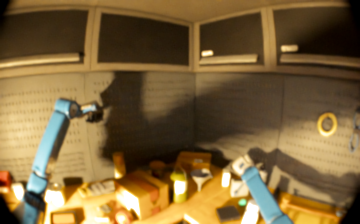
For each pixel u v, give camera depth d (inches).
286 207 27.79
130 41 34.83
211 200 35.34
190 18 40.79
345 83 22.83
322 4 18.73
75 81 35.56
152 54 38.35
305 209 24.12
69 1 24.07
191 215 30.45
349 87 22.12
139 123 46.89
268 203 21.14
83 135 37.93
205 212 31.25
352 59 16.32
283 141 35.41
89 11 28.32
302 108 31.51
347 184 21.03
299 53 24.71
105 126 41.25
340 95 24.04
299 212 24.91
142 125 47.49
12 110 26.02
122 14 32.88
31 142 29.54
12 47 19.69
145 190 29.81
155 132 50.20
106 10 30.42
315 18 20.74
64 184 34.90
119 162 40.01
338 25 17.43
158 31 38.43
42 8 21.99
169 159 54.26
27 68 22.63
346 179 21.53
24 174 27.81
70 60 27.96
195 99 57.50
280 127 36.22
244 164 34.19
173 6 33.05
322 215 20.60
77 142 37.07
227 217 27.76
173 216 30.13
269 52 29.38
